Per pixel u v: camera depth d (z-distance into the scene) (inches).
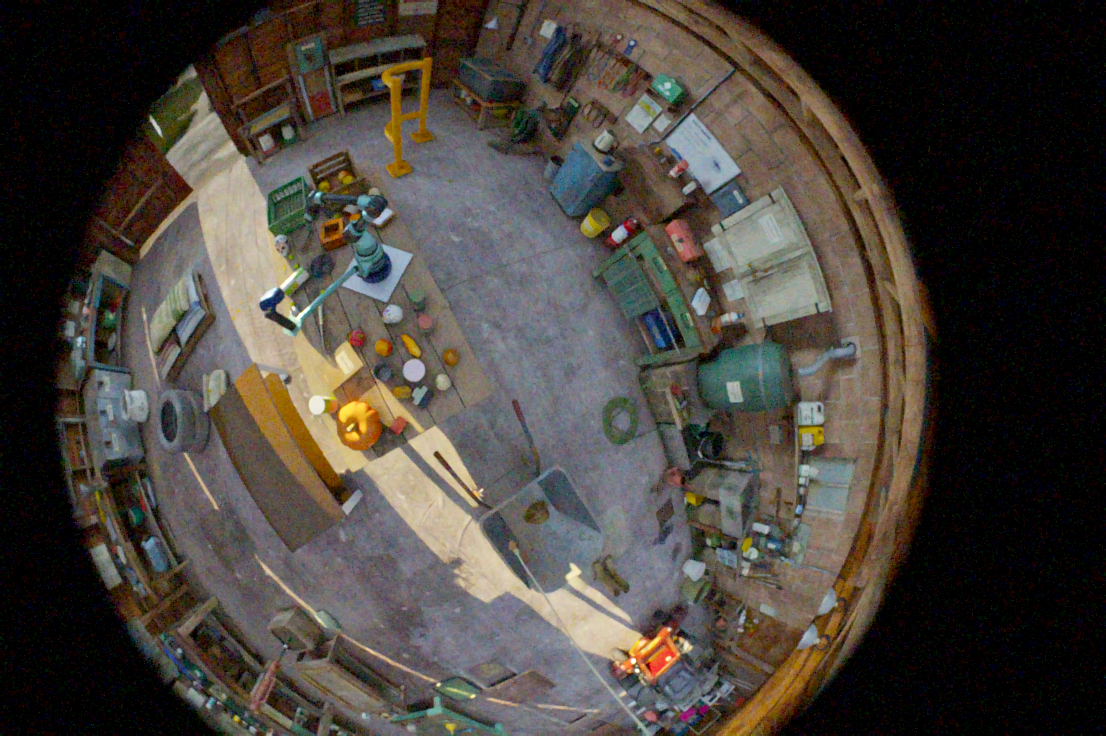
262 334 61.86
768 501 64.62
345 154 37.25
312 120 64.04
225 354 57.11
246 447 44.86
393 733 49.10
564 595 80.46
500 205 85.08
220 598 42.19
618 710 85.72
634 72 32.20
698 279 61.42
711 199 47.15
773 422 57.96
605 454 87.72
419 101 80.45
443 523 72.68
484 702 66.60
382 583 65.64
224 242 55.90
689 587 92.93
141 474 34.22
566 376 85.76
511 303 82.88
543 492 67.27
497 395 79.61
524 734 67.14
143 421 37.16
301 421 59.04
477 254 81.33
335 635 56.95
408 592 67.39
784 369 40.31
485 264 81.74
